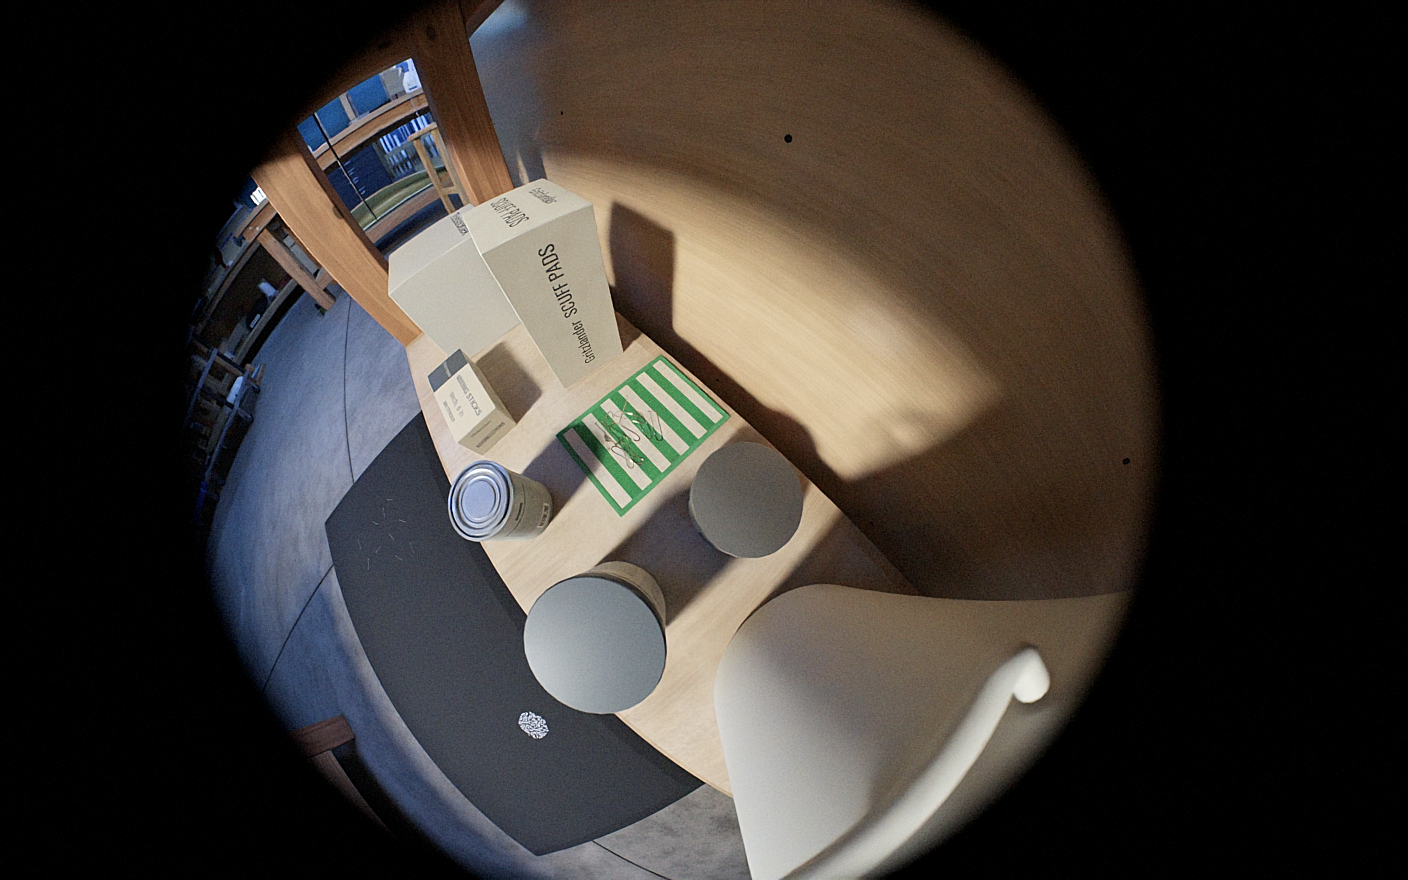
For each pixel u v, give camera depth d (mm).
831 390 326
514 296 225
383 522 456
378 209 921
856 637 127
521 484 257
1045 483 124
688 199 278
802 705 104
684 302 444
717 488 273
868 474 363
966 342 153
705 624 270
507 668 366
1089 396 65
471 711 311
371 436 557
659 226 350
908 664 78
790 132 144
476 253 294
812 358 318
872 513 408
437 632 375
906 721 51
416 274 247
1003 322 116
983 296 120
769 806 56
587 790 258
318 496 464
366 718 222
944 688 51
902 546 384
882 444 307
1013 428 144
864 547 302
